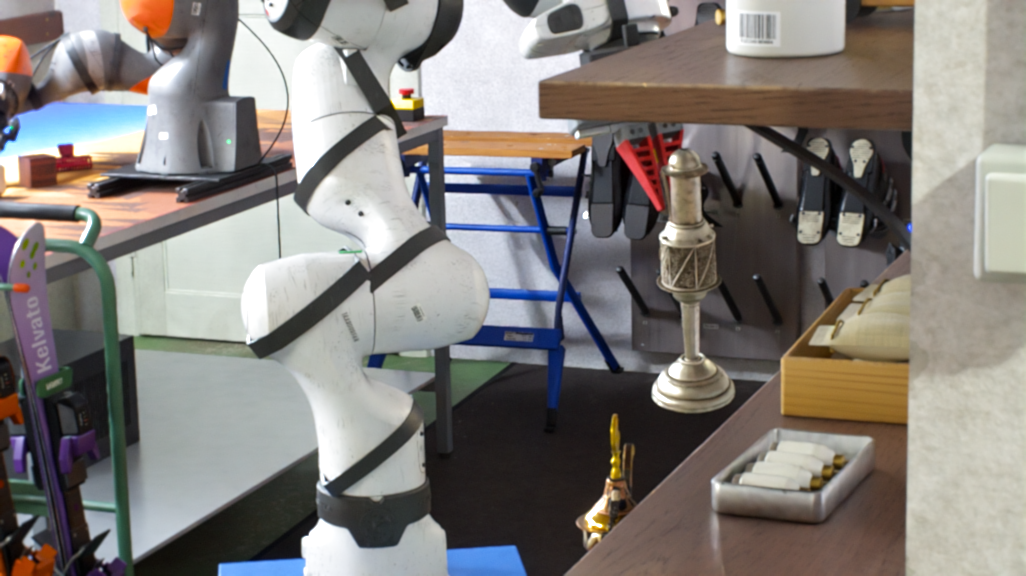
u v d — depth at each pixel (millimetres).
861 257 6347
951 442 1145
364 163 2311
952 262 1125
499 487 5624
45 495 3901
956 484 1148
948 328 1133
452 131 6555
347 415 2276
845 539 1381
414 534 2324
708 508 1447
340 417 2280
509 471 5756
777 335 6489
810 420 1644
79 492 3757
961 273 1124
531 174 6209
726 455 1562
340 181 2302
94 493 4908
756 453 1511
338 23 2306
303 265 2259
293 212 7029
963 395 1137
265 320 2242
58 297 7338
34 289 3701
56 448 3700
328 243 7006
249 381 5829
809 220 5996
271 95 6970
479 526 5326
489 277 6854
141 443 5285
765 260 6454
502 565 2496
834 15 1321
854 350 1644
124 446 3819
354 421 2277
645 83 1219
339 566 2319
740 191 6438
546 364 6845
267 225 7073
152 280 7260
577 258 6734
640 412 6277
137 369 5981
